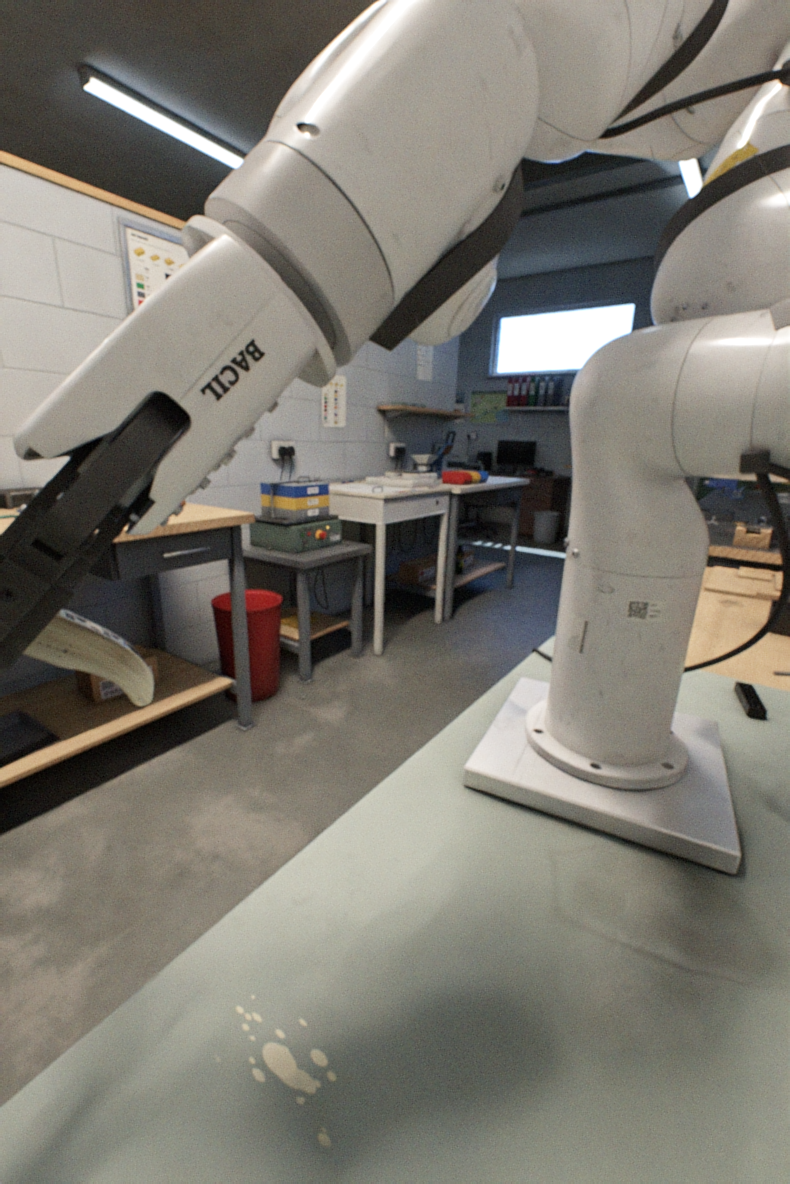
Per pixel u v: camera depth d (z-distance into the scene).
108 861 1.443
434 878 0.314
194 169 4.183
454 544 3.292
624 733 0.376
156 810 1.642
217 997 0.245
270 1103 0.206
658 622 0.350
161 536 1.650
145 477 0.181
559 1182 0.187
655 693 0.367
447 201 0.200
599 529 0.352
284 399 2.786
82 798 1.686
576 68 0.286
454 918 0.289
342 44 0.252
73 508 0.150
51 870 1.408
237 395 0.173
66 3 2.587
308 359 0.198
